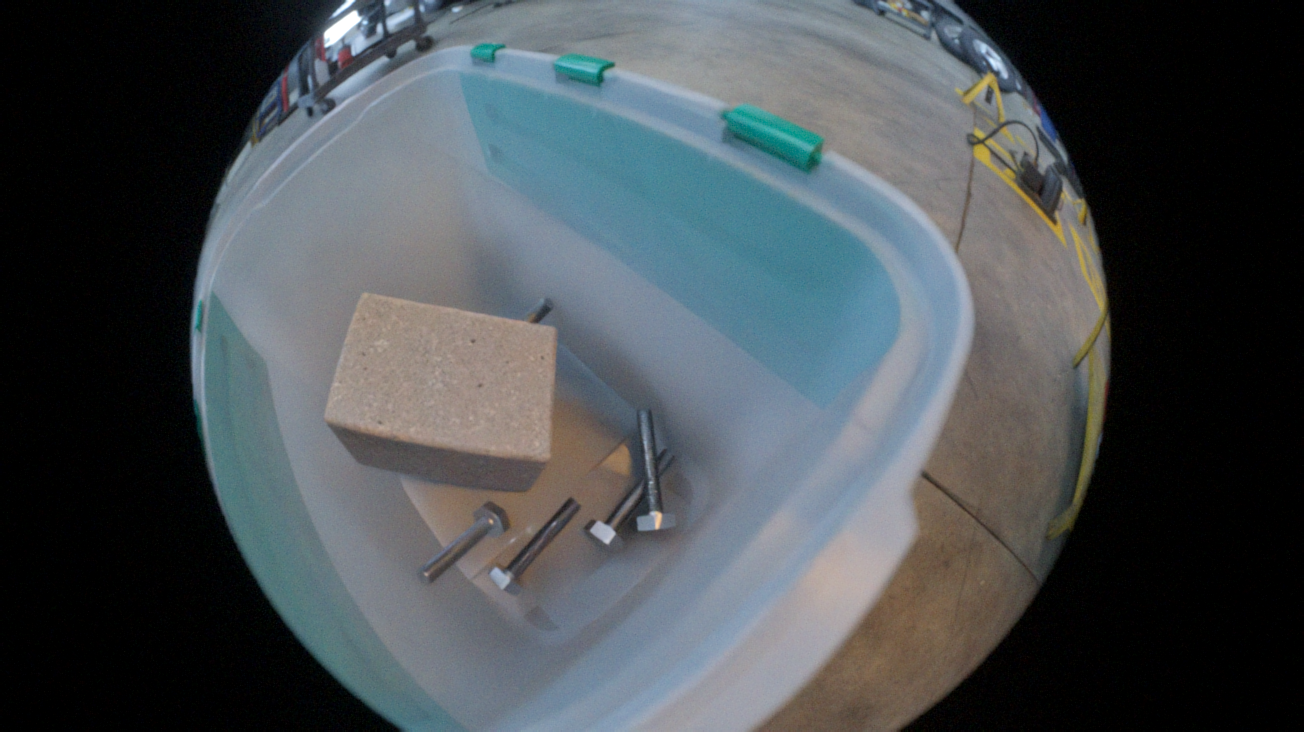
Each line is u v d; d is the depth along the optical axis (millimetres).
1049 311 597
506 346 368
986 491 419
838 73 1189
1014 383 508
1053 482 390
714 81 1040
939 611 336
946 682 239
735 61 1162
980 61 2185
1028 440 448
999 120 1372
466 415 318
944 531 400
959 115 1178
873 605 363
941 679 252
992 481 425
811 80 1104
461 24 2093
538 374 367
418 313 344
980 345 551
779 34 1471
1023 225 766
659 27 1440
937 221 719
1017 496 401
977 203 782
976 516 405
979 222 737
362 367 293
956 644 290
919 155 877
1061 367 516
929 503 425
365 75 1728
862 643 337
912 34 2827
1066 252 744
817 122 917
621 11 1703
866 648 331
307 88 2095
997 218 759
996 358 536
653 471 414
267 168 1214
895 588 371
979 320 579
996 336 561
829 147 846
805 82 1086
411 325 335
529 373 364
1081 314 599
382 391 293
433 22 2675
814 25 1749
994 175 901
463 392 327
